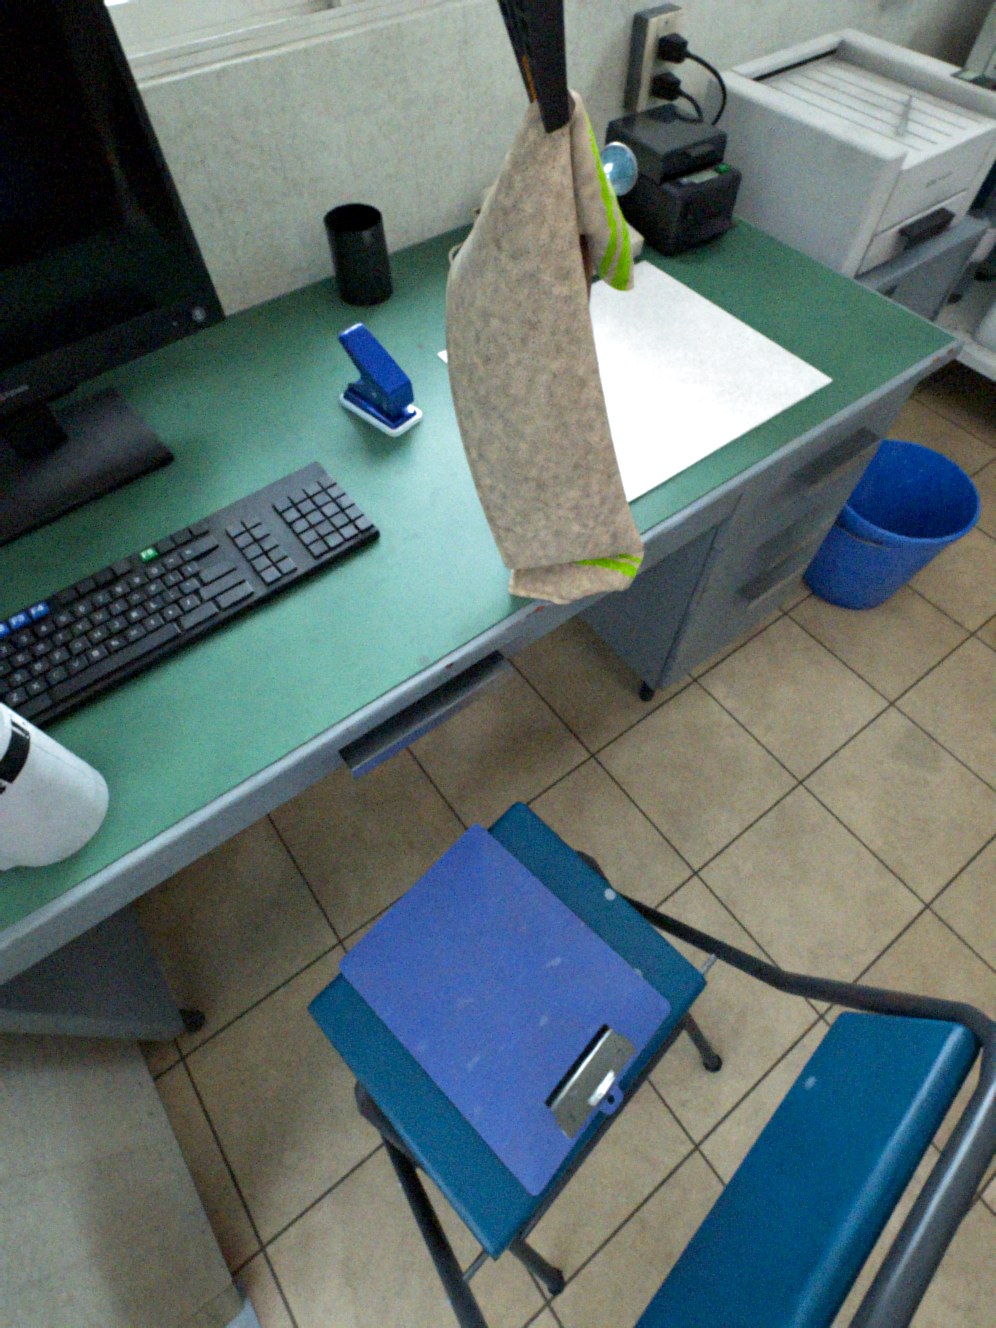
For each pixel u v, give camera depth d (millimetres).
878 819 1328
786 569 1187
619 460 801
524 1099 701
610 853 1294
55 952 828
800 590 1622
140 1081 1063
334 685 645
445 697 703
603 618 1377
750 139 1099
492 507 651
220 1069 1111
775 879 1268
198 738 617
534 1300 964
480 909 799
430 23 873
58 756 526
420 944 779
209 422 842
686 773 1379
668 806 1343
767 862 1285
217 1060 1118
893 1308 372
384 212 1007
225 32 794
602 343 920
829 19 1271
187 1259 905
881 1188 426
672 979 762
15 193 601
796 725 1435
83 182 627
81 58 573
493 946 778
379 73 877
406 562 724
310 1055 1121
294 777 623
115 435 812
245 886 1264
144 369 897
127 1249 809
